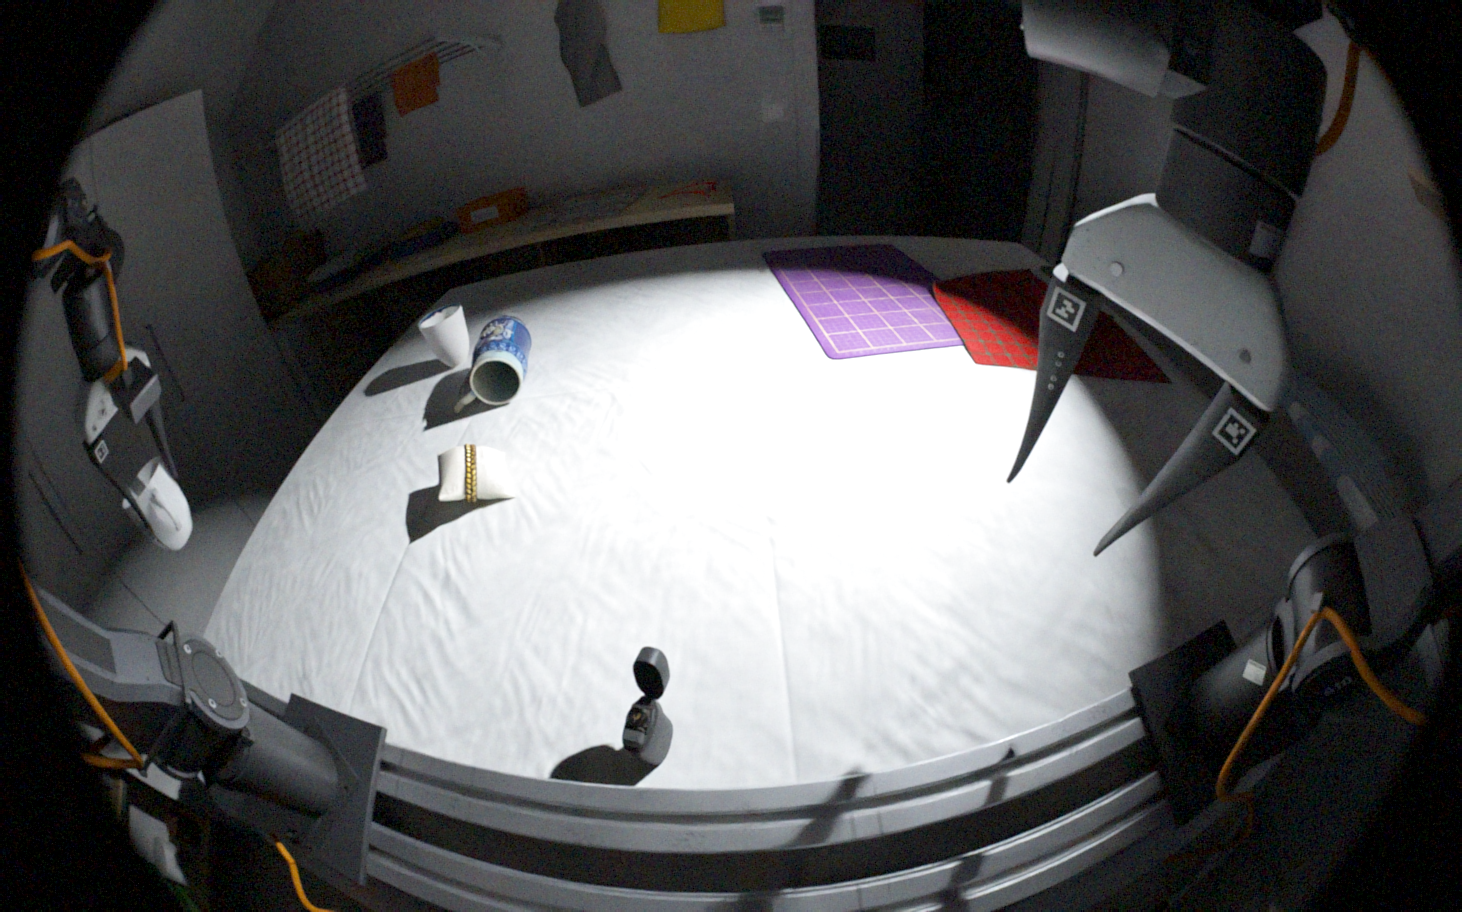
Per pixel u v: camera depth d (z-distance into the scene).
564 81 1.088
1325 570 0.092
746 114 1.226
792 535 0.384
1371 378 0.286
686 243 1.505
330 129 0.709
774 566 0.362
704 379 0.569
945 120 3.785
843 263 0.849
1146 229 0.106
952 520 0.381
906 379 0.546
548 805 0.194
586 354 0.642
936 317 0.664
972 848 0.180
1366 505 0.189
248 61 0.560
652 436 0.492
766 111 1.214
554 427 0.516
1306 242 0.414
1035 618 0.298
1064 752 0.191
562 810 0.193
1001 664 0.276
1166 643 0.250
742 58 1.097
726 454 0.464
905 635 0.306
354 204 1.199
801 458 0.453
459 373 0.642
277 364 1.011
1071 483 0.397
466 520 0.411
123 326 0.320
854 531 0.382
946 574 0.341
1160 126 0.707
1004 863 0.145
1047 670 0.264
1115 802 0.150
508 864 0.179
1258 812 0.346
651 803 0.195
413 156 1.146
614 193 1.304
